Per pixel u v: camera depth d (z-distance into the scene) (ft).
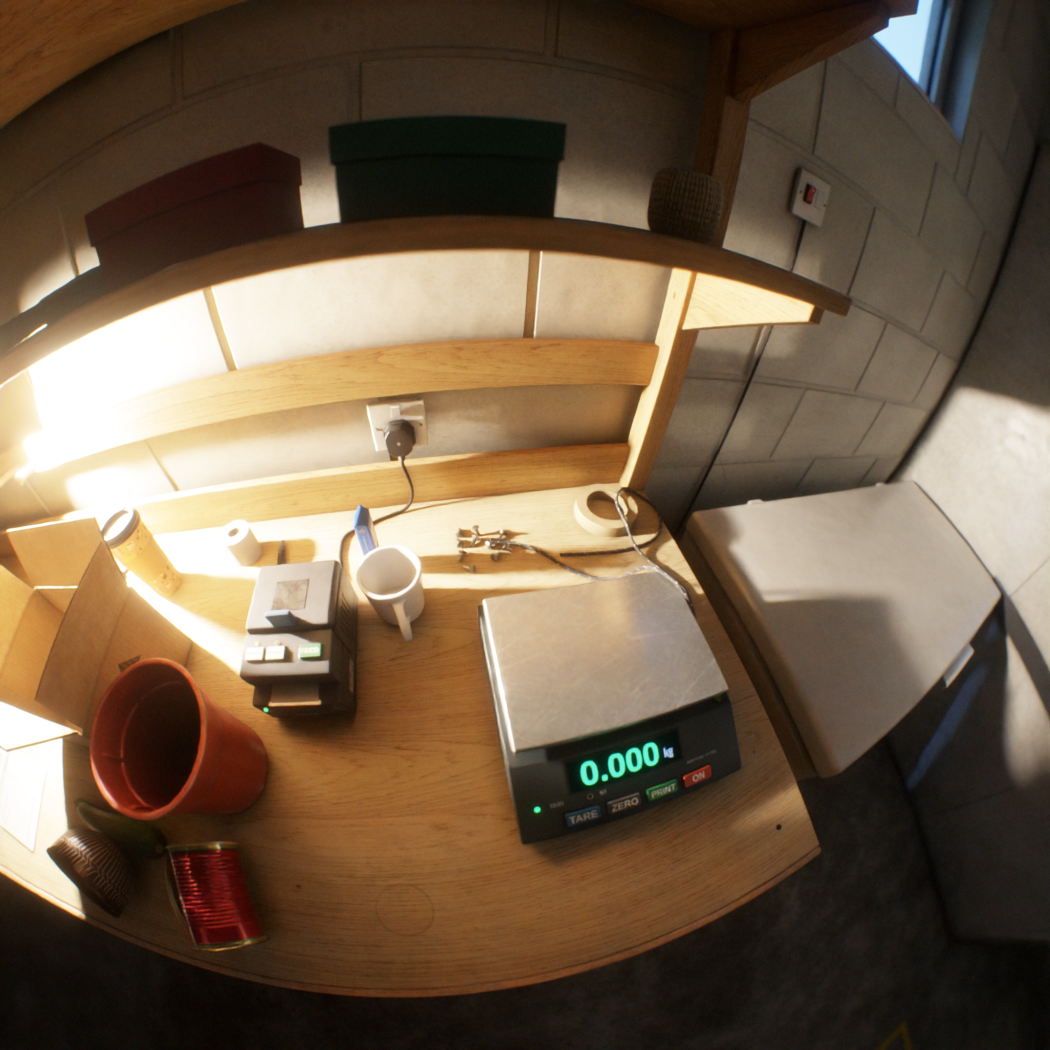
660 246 0.643
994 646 1.909
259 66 0.525
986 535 2.153
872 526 2.426
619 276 1.514
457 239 0.584
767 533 2.300
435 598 1.712
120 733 0.727
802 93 0.727
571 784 1.031
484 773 1.183
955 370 2.282
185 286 0.490
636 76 0.811
